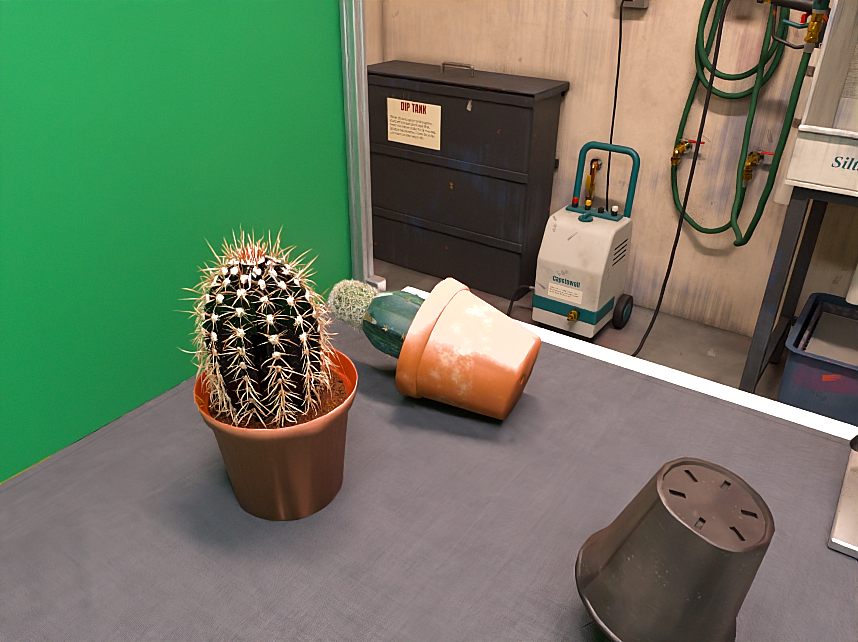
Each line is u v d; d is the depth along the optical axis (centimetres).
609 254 238.8
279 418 49.0
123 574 49.1
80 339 59.1
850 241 231.3
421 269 309.0
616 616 39.3
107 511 54.4
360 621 45.9
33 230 53.2
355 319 67.3
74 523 53.2
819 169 164.1
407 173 292.1
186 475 58.0
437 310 61.2
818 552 51.5
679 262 267.9
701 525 36.8
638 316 276.6
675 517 36.3
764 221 244.3
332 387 54.4
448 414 65.8
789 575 49.6
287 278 47.9
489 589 48.3
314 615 46.3
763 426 64.8
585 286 244.0
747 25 223.6
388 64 293.8
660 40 240.3
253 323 46.6
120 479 57.5
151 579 48.7
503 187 268.1
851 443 54.8
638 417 65.8
